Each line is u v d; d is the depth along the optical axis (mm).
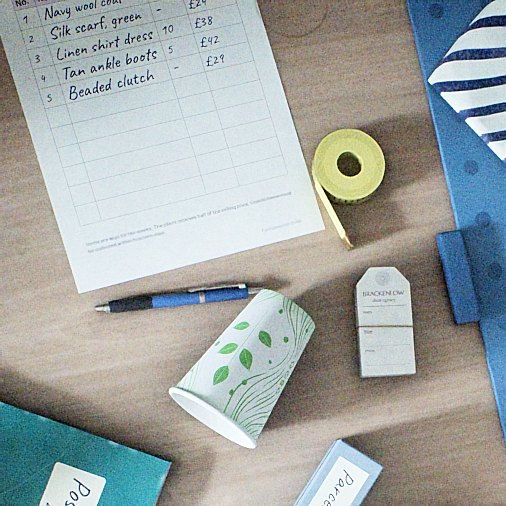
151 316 715
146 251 715
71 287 707
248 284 726
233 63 728
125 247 713
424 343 745
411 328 725
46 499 688
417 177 747
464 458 747
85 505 691
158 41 720
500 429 752
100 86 713
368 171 725
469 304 735
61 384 704
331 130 738
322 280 734
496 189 751
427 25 746
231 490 720
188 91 722
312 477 714
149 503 698
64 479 690
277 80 733
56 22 709
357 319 728
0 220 700
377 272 722
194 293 711
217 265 723
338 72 740
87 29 712
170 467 714
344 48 741
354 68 742
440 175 750
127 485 696
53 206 706
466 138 749
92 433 706
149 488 698
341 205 738
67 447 691
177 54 722
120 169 714
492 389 752
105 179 712
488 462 750
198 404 711
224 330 722
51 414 702
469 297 735
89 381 707
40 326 703
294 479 727
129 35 717
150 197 716
